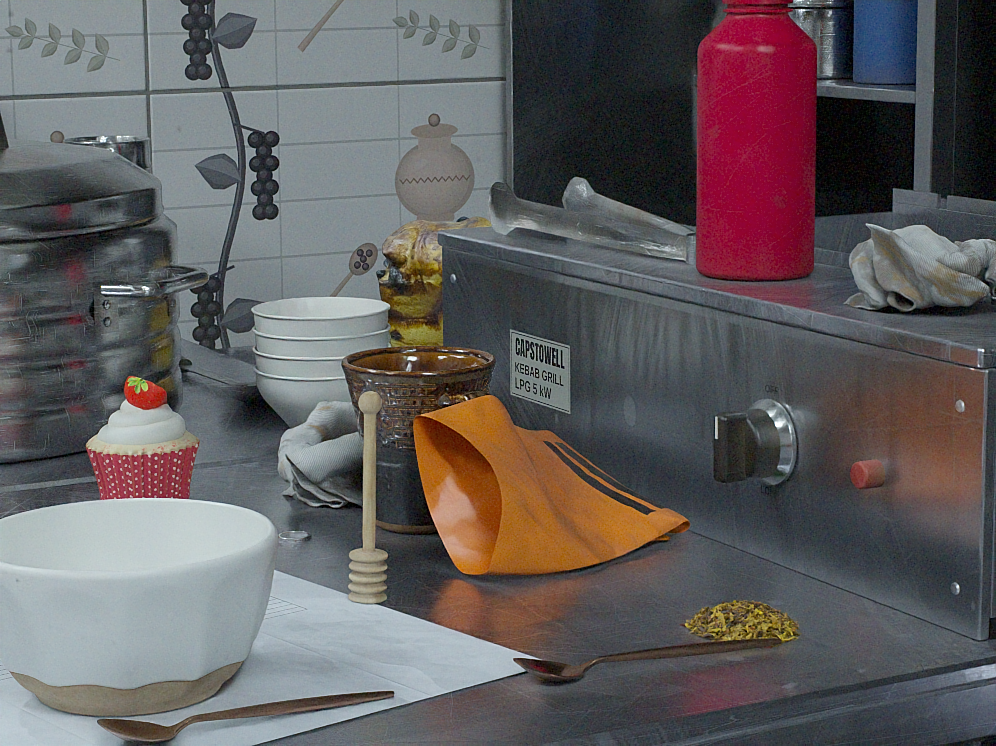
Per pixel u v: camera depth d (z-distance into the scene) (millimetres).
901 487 1280
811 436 1350
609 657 1089
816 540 1355
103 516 1119
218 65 2169
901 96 2081
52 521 1107
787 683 1072
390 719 1027
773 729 1049
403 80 2263
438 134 2290
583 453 1585
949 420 1239
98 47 2110
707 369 1440
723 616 1145
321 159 2234
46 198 1546
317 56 2215
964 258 1285
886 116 2500
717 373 1431
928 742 1095
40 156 1608
